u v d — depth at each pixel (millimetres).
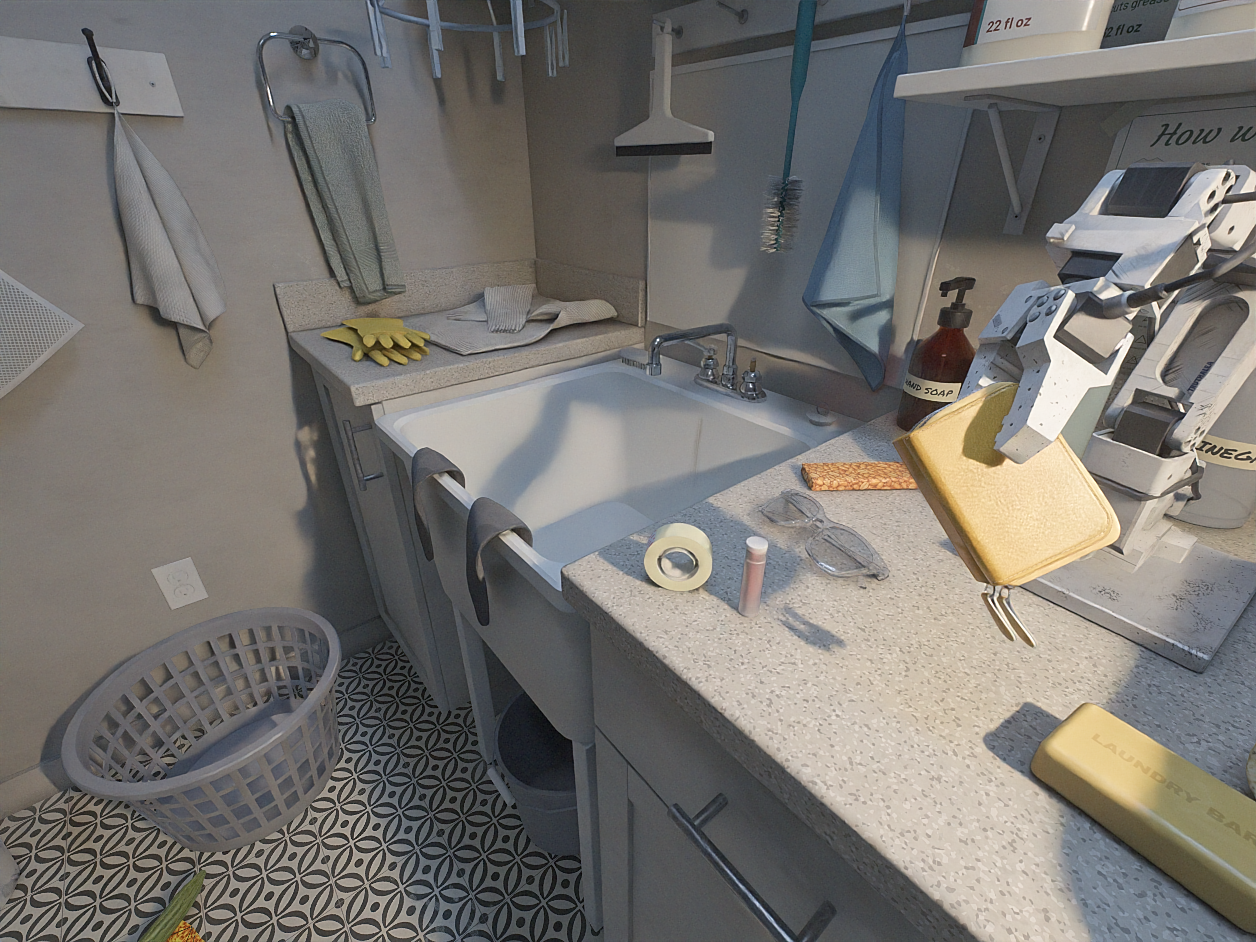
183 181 1038
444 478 751
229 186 1080
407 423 938
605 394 1193
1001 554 296
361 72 1146
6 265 941
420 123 1245
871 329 815
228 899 1077
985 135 688
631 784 583
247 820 1202
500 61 1089
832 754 337
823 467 632
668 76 955
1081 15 456
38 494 1068
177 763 1272
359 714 1436
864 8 731
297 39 1028
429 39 1052
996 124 564
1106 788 293
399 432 896
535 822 1084
